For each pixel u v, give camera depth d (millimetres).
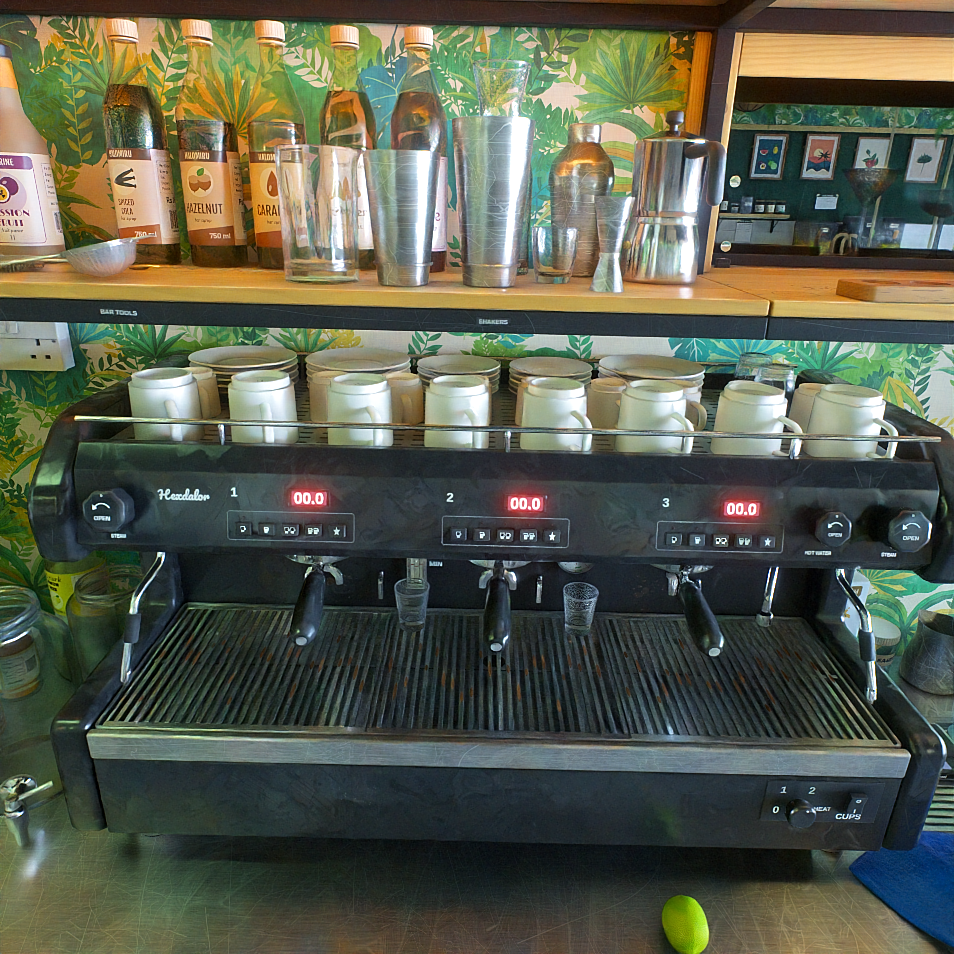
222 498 733
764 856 880
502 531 733
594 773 778
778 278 999
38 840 877
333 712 809
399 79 977
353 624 977
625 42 959
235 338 1108
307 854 867
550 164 1015
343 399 755
